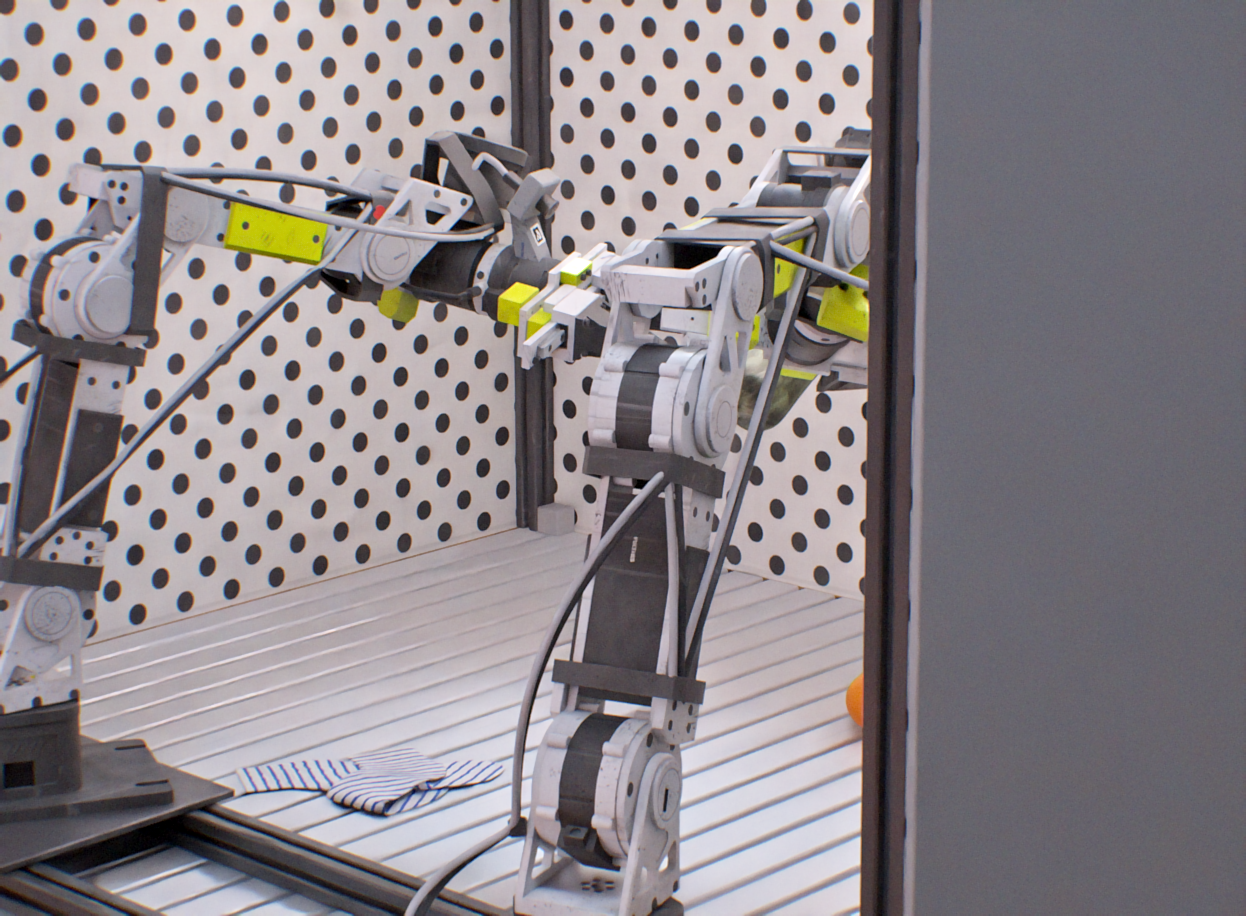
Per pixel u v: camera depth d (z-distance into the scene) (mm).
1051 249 1516
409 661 2683
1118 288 1567
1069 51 1501
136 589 2769
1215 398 1656
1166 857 1693
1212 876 1735
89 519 2199
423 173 2396
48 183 2626
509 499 3119
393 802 2324
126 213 2239
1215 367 1651
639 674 1808
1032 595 1552
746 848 2244
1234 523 1692
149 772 2261
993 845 1561
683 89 2907
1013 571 1536
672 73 2913
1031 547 1544
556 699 1834
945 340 1461
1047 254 1514
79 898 2060
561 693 1833
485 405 3071
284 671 2656
